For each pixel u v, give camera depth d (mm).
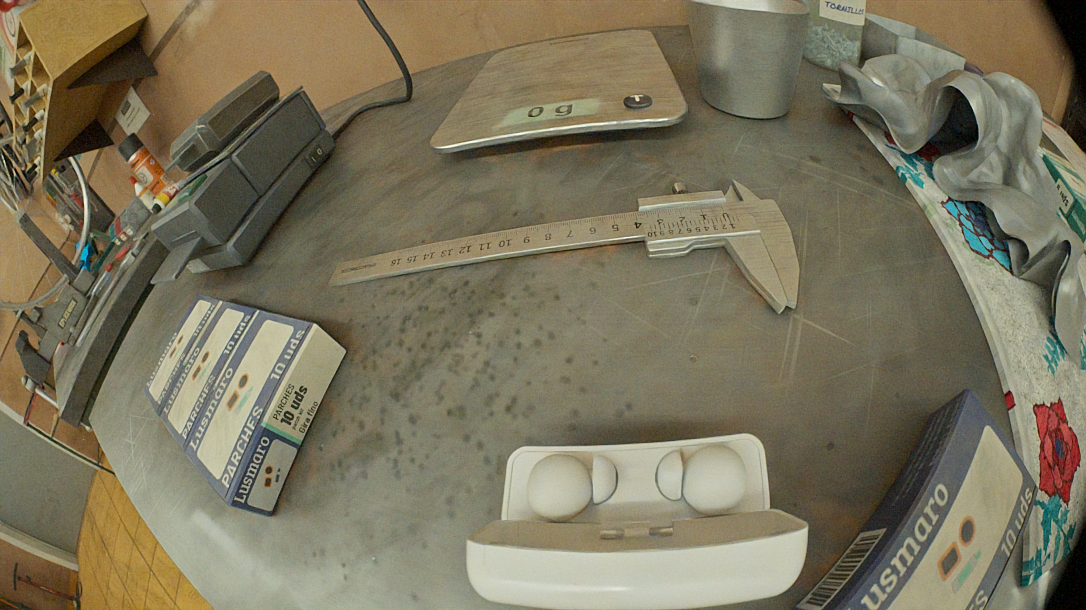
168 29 369
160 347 246
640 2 332
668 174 173
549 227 166
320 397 149
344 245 221
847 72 145
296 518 118
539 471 72
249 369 142
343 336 171
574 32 386
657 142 192
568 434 114
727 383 106
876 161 136
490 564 52
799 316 109
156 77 458
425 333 156
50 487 1027
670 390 112
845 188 133
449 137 228
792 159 155
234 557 111
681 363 116
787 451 86
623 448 78
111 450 187
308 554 108
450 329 154
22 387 935
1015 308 55
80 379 295
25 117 254
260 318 162
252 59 451
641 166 183
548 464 73
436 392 137
